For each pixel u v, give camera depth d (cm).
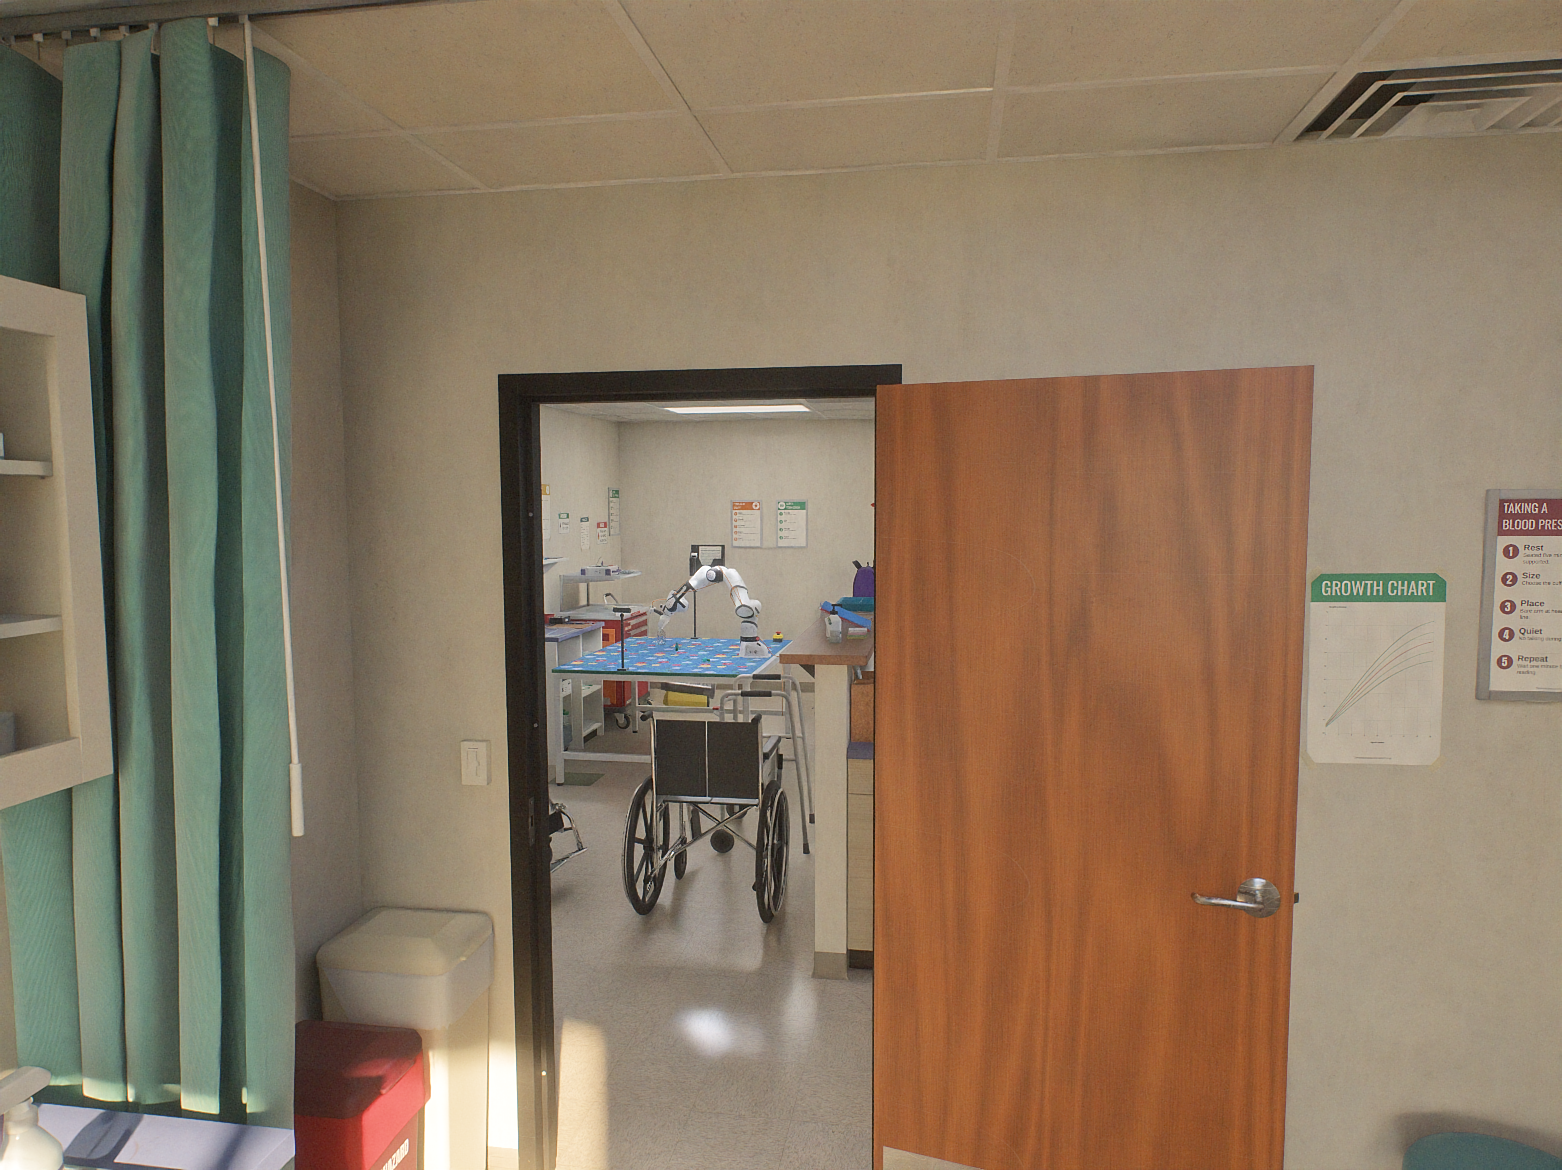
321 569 257.7
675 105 199.8
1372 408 225.9
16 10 161.4
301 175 243.2
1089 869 227.1
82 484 146.5
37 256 164.7
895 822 242.7
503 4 160.1
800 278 244.0
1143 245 230.9
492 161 233.7
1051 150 227.9
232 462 164.7
